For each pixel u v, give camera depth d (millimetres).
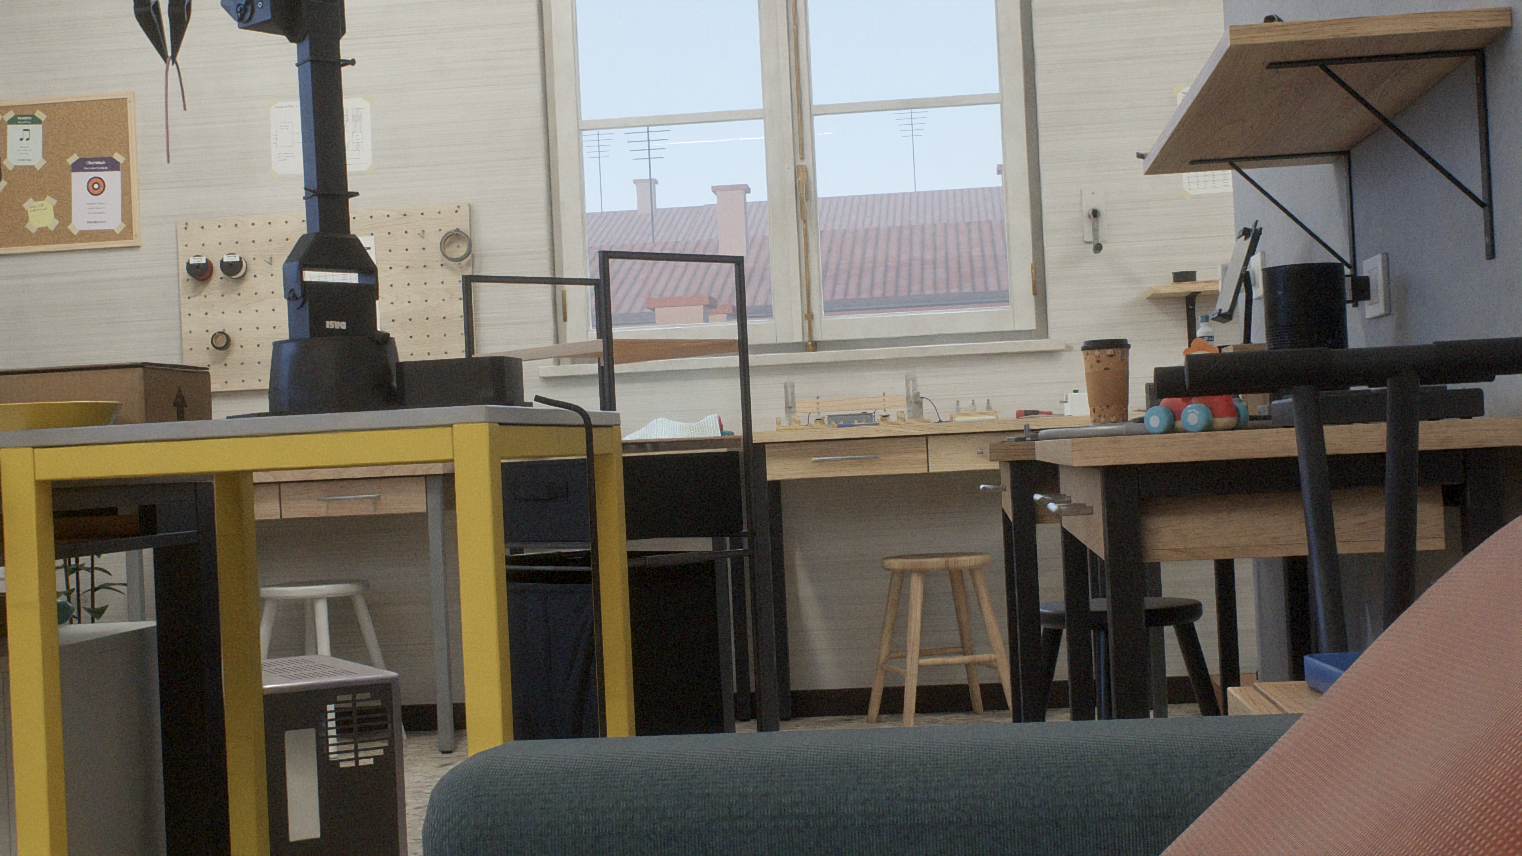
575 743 997
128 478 2170
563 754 964
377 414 1798
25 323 5884
